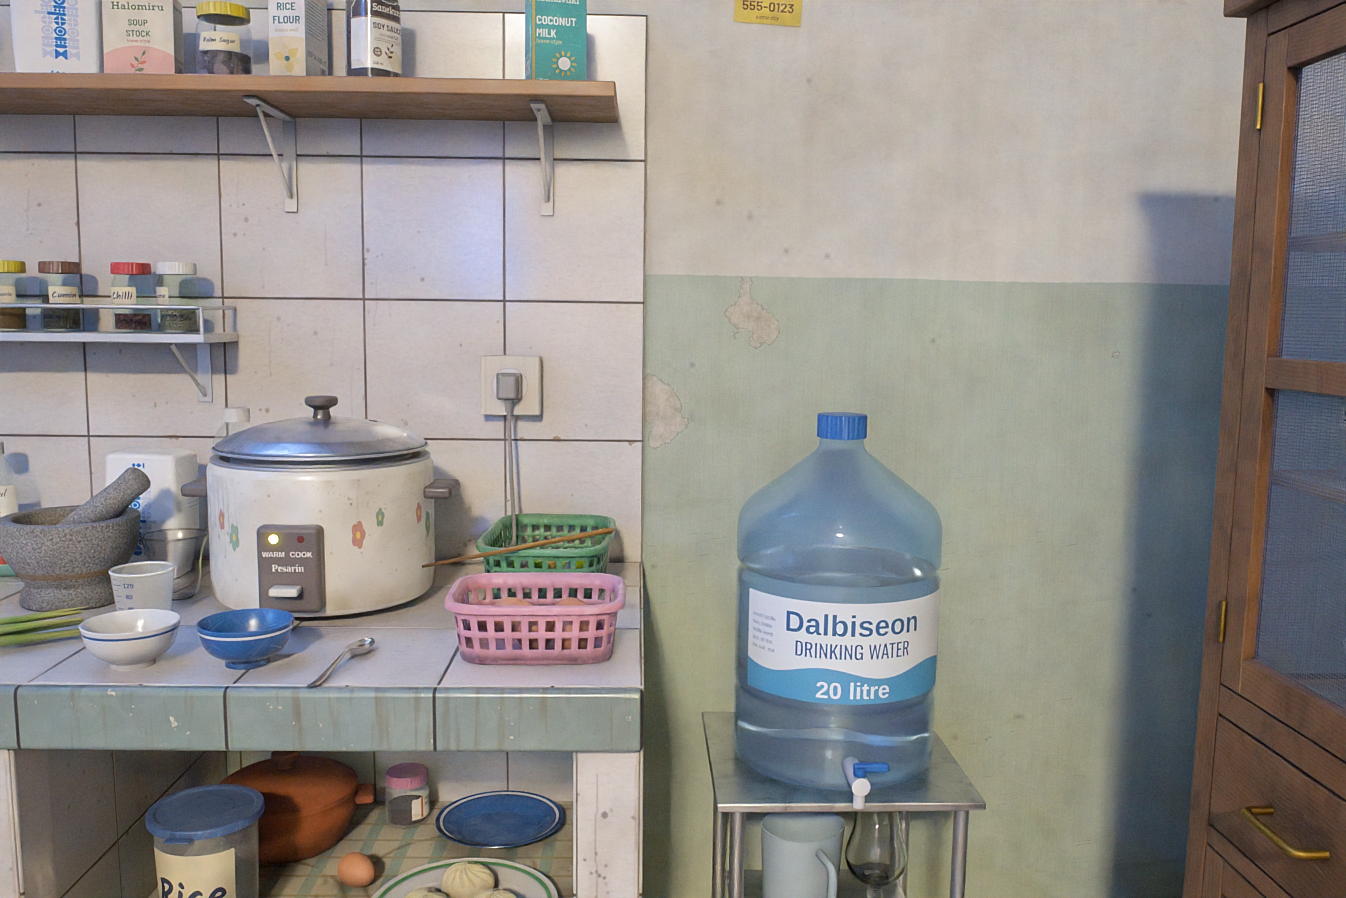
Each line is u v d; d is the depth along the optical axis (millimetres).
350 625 1280
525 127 1553
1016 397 1634
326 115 1516
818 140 1578
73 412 1577
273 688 1059
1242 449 1132
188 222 1551
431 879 1400
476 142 1552
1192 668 1697
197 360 1571
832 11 1557
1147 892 1740
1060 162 1595
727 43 1557
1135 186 1603
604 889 1112
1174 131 1595
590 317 1589
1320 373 1003
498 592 1374
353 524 1266
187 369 1511
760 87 1566
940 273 1608
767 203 1586
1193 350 1636
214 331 1570
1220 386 1644
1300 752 1026
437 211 1562
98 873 1246
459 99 1393
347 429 1311
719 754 1476
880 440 1634
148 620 1164
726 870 1647
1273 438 1102
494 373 1559
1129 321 1627
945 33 1566
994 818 1714
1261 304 1099
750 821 1699
